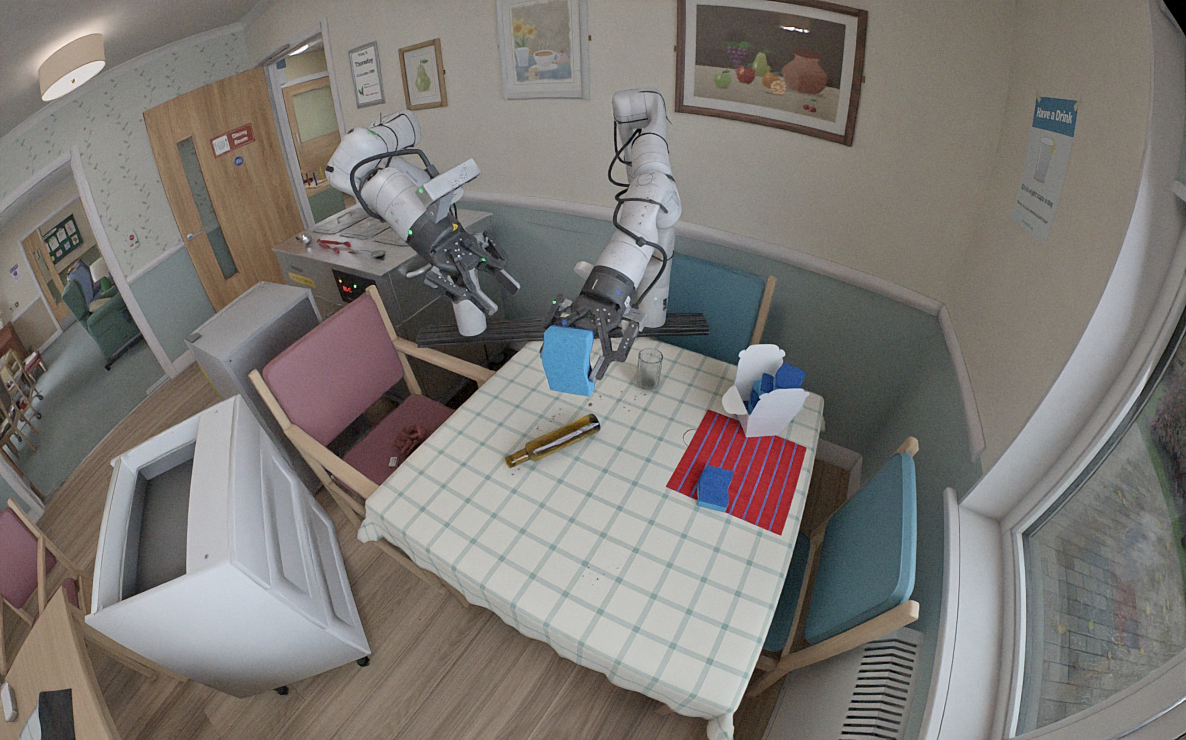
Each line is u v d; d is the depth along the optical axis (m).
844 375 1.548
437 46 1.463
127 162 1.598
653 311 1.282
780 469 0.951
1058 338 0.455
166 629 0.627
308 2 1.514
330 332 1.239
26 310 3.031
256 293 1.560
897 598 0.561
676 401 1.135
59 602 0.543
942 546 0.732
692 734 1.064
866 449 1.681
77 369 2.900
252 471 0.942
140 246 1.972
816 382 1.644
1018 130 0.569
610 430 1.069
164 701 0.924
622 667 0.667
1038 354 0.526
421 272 1.537
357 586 1.477
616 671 0.698
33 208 2.564
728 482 0.904
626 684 0.721
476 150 1.786
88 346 3.291
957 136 0.790
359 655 1.124
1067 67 0.258
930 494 0.902
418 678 1.225
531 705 1.170
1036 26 0.306
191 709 0.945
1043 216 0.507
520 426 1.089
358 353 1.343
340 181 0.532
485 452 1.030
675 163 1.402
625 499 0.920
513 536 0.862
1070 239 0.407
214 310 2.764
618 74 1.268
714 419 1.080
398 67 1.639
